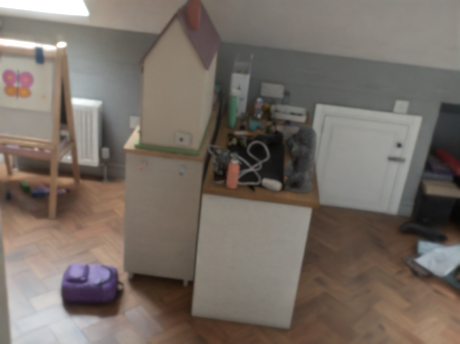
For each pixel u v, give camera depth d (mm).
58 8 3522
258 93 3765
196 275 2757
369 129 3786
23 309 2780
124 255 3008
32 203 3683
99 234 3439
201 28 2743
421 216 3967
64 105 3596
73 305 2843
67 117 3643
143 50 3702
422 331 2938
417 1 2860
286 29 3349
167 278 3119
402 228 3782
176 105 2646
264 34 3452
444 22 3028
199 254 2704
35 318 2732
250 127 3190
